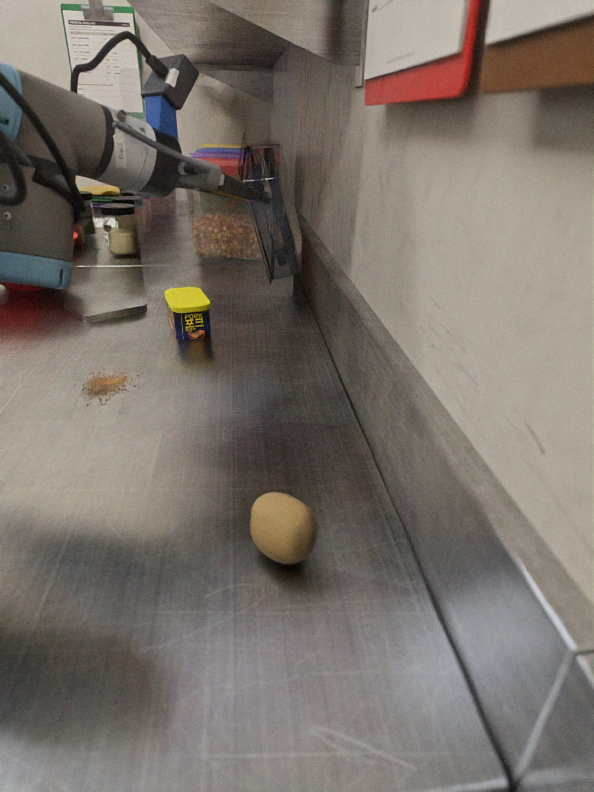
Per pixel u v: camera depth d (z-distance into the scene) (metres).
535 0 0.199
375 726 0.267
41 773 0.244
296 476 0.453
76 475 0.447
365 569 0.360
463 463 0.303
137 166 0.462
